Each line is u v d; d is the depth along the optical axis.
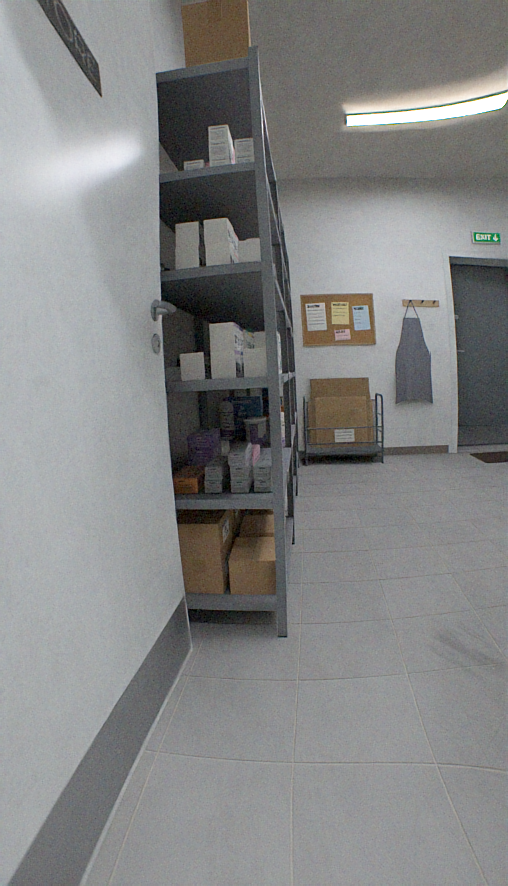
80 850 0.625
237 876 0.637
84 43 0.703
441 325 4.072
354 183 3.927
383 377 4.240
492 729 0.867
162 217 1.545
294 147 3.297
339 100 2.610
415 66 2.348
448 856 0.658
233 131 1.468
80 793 0.620
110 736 0.734
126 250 0.930
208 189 1.311
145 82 0.982
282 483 1.324
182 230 1.282
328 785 0.772
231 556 1.487
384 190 3.900
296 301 4.224
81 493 0.750
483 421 4.440
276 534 1.353
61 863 0.583
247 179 1.247
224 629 1.485
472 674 1.060
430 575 1.745
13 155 0.520
